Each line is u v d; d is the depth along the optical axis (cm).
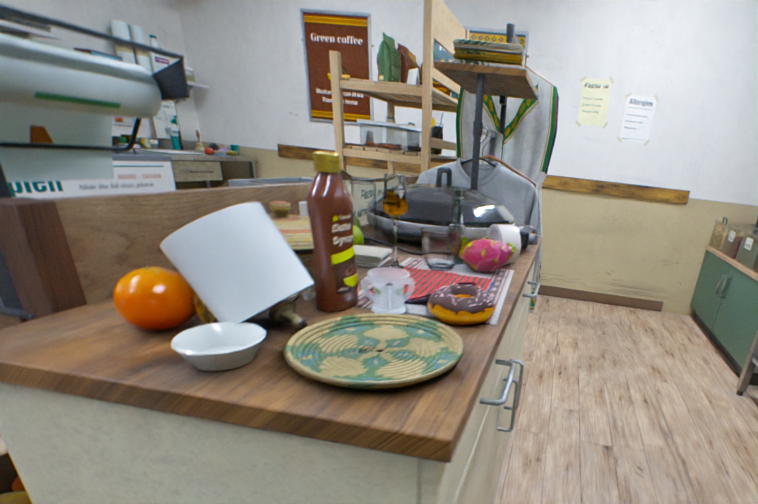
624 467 164.0
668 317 344.6
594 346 272.5
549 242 349.0
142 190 248.9
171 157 263.5
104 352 45.9
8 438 49.1
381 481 43.1
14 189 191.8
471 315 61.7
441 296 62.6
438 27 178.1
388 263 92.5
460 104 191.8
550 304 344.5
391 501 43.9
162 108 318.0
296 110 338.5
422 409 41.9
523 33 294.8
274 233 51.6
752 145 301.2
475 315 62.0
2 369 42.8
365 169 348.3
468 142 197.9
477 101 138.3
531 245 129.8
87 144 74.9
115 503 50.8
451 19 192.6
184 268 47.5
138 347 47.6
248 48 326.1
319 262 59.9
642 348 277.8
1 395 46.5
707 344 296.8
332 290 61.4
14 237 51.7
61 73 60.8
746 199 315.0
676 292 349.2
